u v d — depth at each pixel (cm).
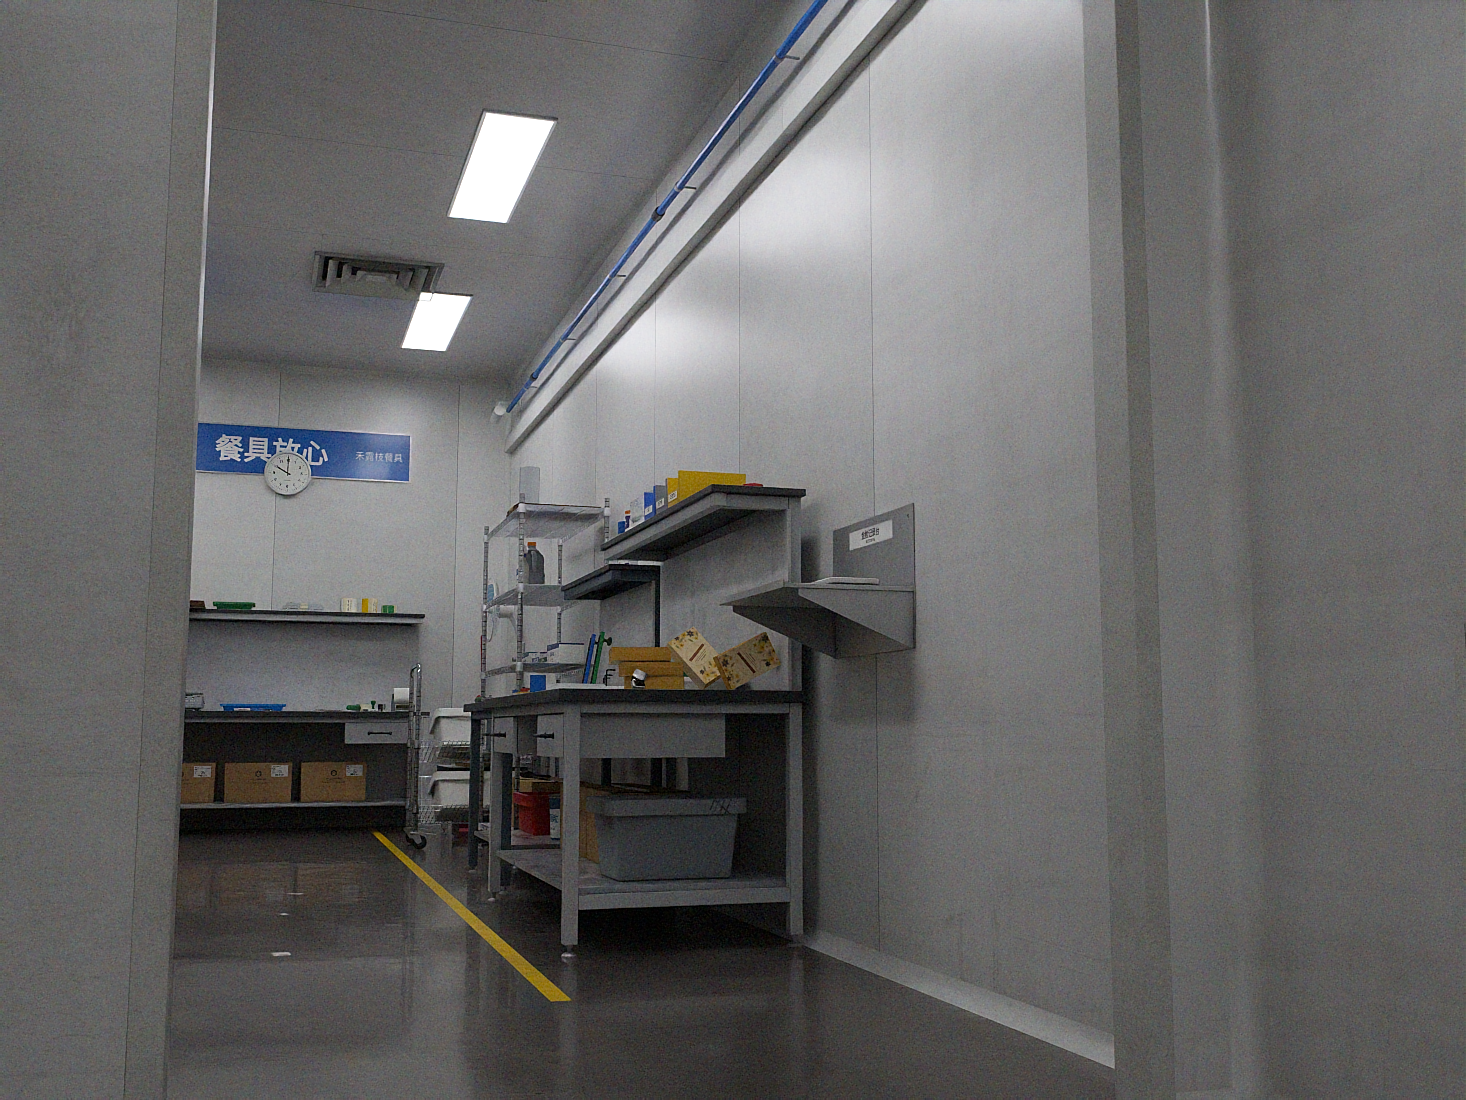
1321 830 227.0
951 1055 282.1
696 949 418.9
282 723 952.8
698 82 551.3
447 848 778.7
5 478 191.7
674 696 417.9
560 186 656.7
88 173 199.3
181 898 546.1
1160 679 242.6
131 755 192.5
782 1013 324.0
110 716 192.3
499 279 792.0
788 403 470.8
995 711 329.7
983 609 337.1
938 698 357.9
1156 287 251.9
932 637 362.4
